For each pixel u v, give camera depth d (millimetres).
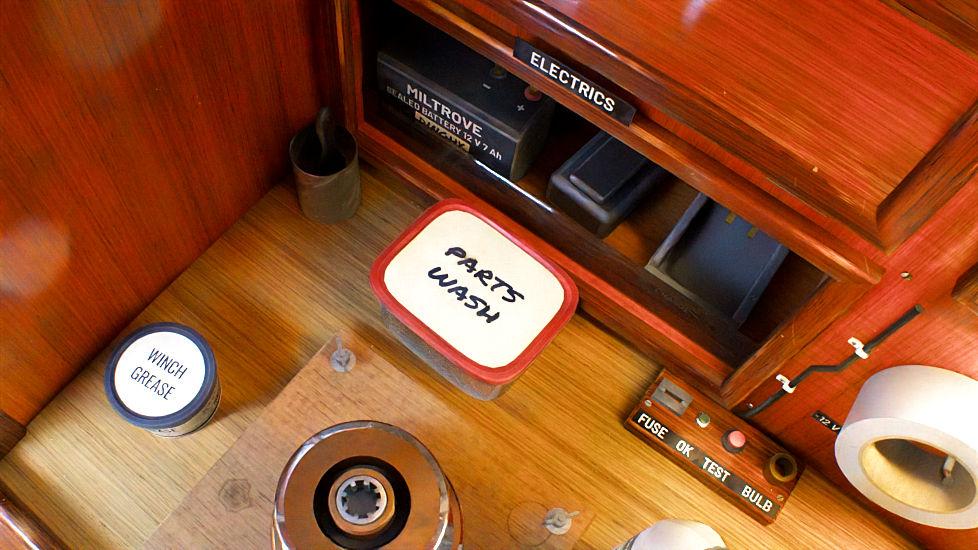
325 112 654
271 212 772
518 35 530
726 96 441
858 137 404
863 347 535
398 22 769
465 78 693
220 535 619
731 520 676
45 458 649
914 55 350
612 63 467
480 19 537
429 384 709
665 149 503
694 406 697
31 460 647
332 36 644
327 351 695
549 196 743
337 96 713
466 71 697
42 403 665
